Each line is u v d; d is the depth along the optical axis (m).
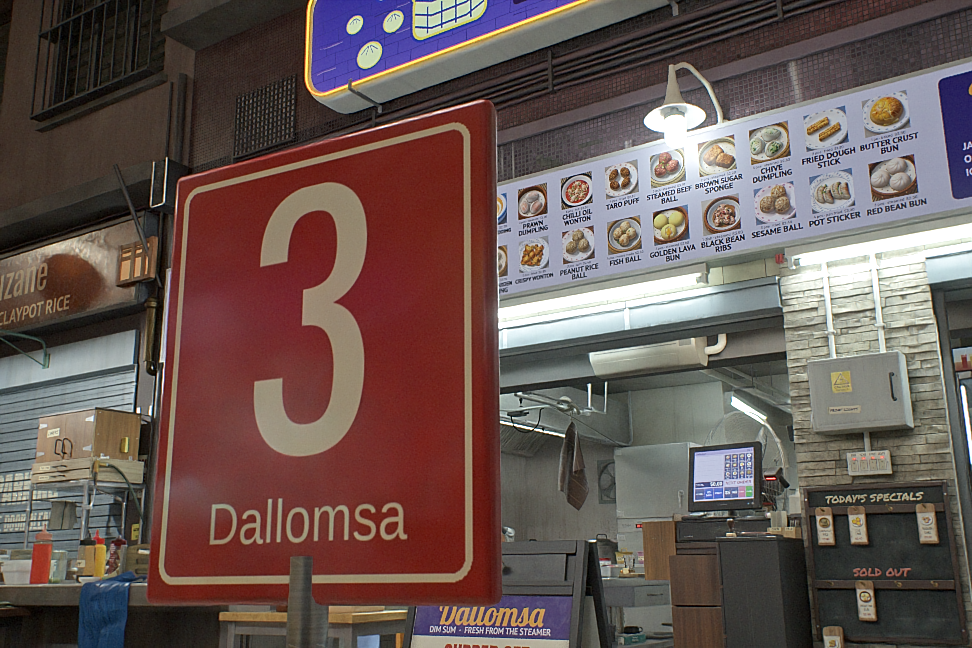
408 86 5.780
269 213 0.162
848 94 4.250
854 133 4.201
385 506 0.139
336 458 0.145
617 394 9.523
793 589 3.927
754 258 4.445
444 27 5.515
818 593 4.010
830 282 4.256
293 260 0.158
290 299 0.156
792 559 3.974
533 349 5.135
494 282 0.140
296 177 0.161
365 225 0.152
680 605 4.726
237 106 6.784
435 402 0.139
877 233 4.083
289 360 0.153
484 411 0.135
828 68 4.470
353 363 0.147
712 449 5.002
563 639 2.517
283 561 0.146
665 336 4.861
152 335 6.594
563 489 7.002
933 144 4.012
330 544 0.142
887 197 4.070
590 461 9.529
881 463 3.951
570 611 2.540
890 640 3.825
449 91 5.693
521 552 2.684
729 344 5.545
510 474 9.658
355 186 0.155
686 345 5.478
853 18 4.453
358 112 6.115
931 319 4.000
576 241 4.868
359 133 0.157
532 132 5.297
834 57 4.465
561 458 7.095
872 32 4.364
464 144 0.146
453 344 0.140
